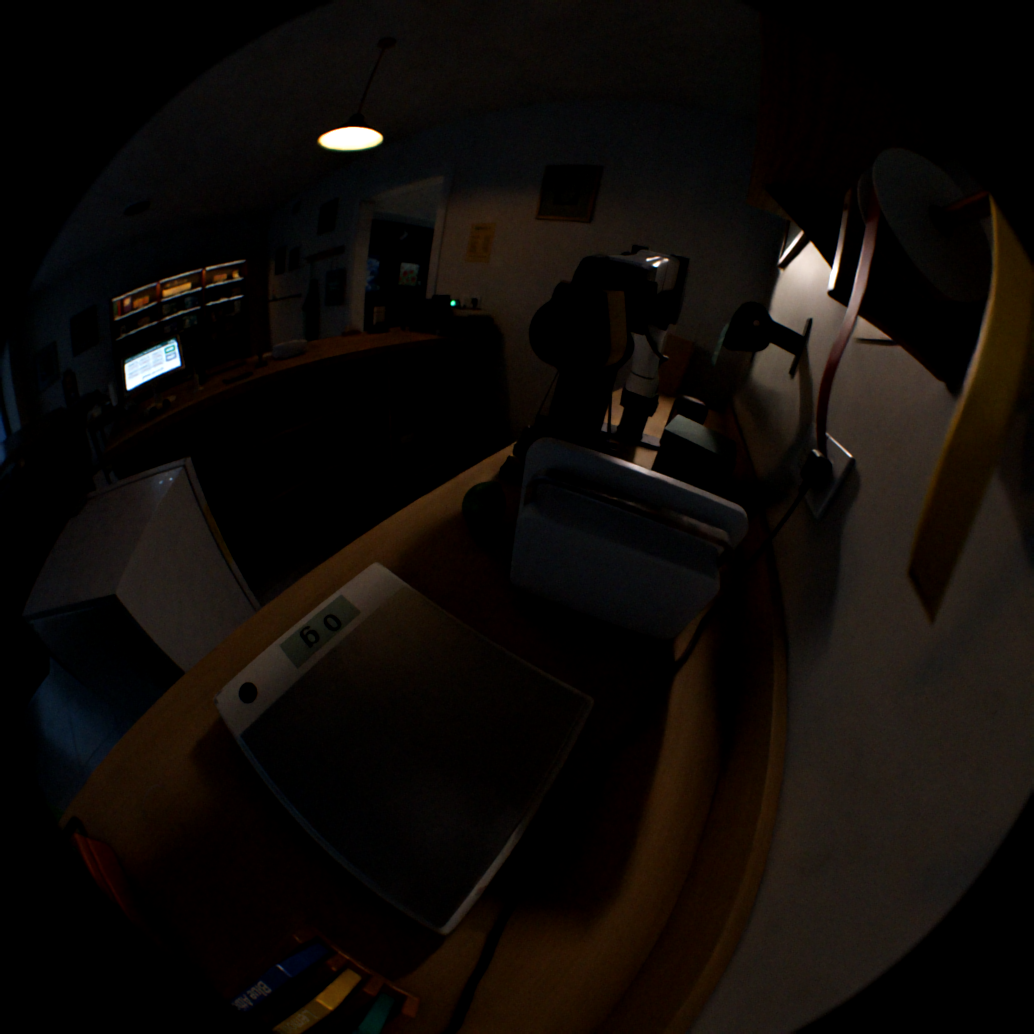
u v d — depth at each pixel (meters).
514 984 0.060
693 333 1.378
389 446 1.605
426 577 0.333
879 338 0.177
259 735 0.138
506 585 0.346
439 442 1.973
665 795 0.193
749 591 0.363
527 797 0.159
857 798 0.073
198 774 0.108
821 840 0.074
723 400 1.477
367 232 1.941
